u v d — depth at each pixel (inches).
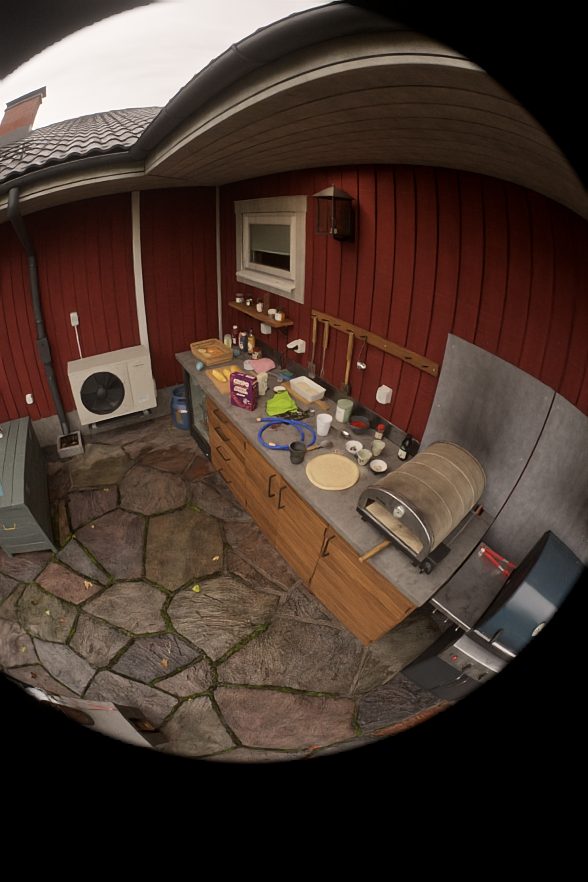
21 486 67.33
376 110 22.41
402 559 41.23
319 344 86.74
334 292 76.71
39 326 98.58
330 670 44.82
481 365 45.13
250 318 117.04
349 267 69.93
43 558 69.53
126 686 36.06
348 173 59.99
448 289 48.74
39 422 115.35
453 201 40.65
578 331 23.78
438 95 12.26
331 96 21.28
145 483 106.18
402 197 50.52
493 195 32.06
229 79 22.51
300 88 20.03
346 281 72.07
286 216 85.25
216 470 106.60
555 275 26.29
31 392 109.21
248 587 71.44
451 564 37.41
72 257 99.59
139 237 107.04
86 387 108.31
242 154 55.74
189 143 42.42
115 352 117.06
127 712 22.07
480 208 36.03
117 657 45.18
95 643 47.55
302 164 65.21
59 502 92.72
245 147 49.26
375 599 43.88
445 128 20.13
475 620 24.27
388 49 8.24
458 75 6.12
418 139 28.45
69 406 120.41
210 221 119.74
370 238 61.77
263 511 79.26
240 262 113.01
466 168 33.07
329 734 20.22
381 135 31.83
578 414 24.87
